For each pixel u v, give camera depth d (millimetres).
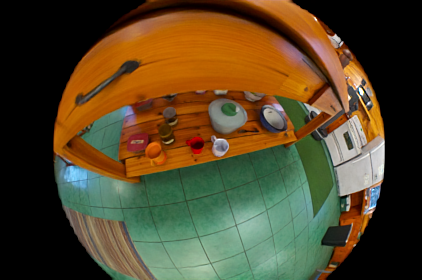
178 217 624
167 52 67
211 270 455
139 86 91
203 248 555
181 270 401
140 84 89
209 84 134
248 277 429
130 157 516
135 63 58
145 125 612
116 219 438
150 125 620
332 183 1149
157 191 661
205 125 719
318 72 122
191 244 551
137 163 510
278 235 681
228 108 569
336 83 88
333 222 819
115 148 671
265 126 749
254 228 690
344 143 997
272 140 795
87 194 357
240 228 675
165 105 710
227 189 785
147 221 542
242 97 928
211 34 60
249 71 122
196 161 602
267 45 76
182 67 94
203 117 732
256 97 831
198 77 116
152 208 599
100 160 249
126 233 417
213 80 128
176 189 703
